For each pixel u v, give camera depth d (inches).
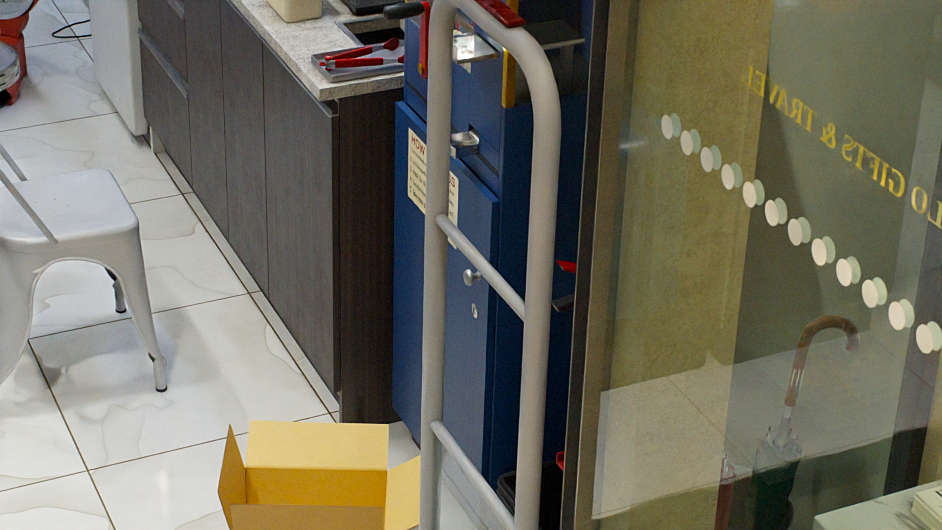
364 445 161.79
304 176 171.91
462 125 149.78
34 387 183.66
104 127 233.99
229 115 191.25
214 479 171.56
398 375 172.24
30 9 240.51
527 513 116.64
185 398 182.76
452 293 156.17
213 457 174.49
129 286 178.22
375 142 164.84
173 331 193.27
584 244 107.05
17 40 242.82
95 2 234.33
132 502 168.24
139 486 170.32
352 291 171.04
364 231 168.62
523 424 113.72
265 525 150.34
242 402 182.45
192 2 196.52
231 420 179.76
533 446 114.21
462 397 158.33
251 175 187.80
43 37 257.67
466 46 141.71
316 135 166.59
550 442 159.16
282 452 161.05
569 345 155.14
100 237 175.03
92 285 200.77
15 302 174.87
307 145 169.46
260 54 177.69
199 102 201.10
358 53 164.64
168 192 219.57
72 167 224.37
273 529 150.74
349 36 169.69
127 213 177.84
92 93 242.50
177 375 186.22
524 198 146.22
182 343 191.33
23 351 176.48
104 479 171.08
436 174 120.36
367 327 173.63
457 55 139.31
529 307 109.76
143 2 215.88
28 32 259.02
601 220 104.53
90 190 181.97
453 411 160.88
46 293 199.07
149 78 219.76
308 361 189.10
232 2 179.03
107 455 174.29
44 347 189.94
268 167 181.89
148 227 212.15
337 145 163.48
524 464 114.94
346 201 166.33
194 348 190.58
